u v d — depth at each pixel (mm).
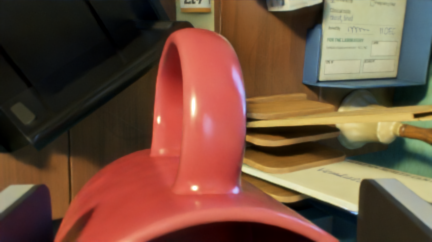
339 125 563
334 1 499
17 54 328
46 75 342
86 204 123
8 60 338
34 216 91
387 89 615
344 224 679
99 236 85
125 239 76
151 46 283
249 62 469
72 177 383
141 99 406
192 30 110
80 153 383
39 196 94
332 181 381
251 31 462
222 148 92
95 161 392
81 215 115
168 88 153
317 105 470
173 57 137
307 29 505
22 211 85
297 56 507
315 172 411
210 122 91
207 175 92
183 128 92
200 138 91
